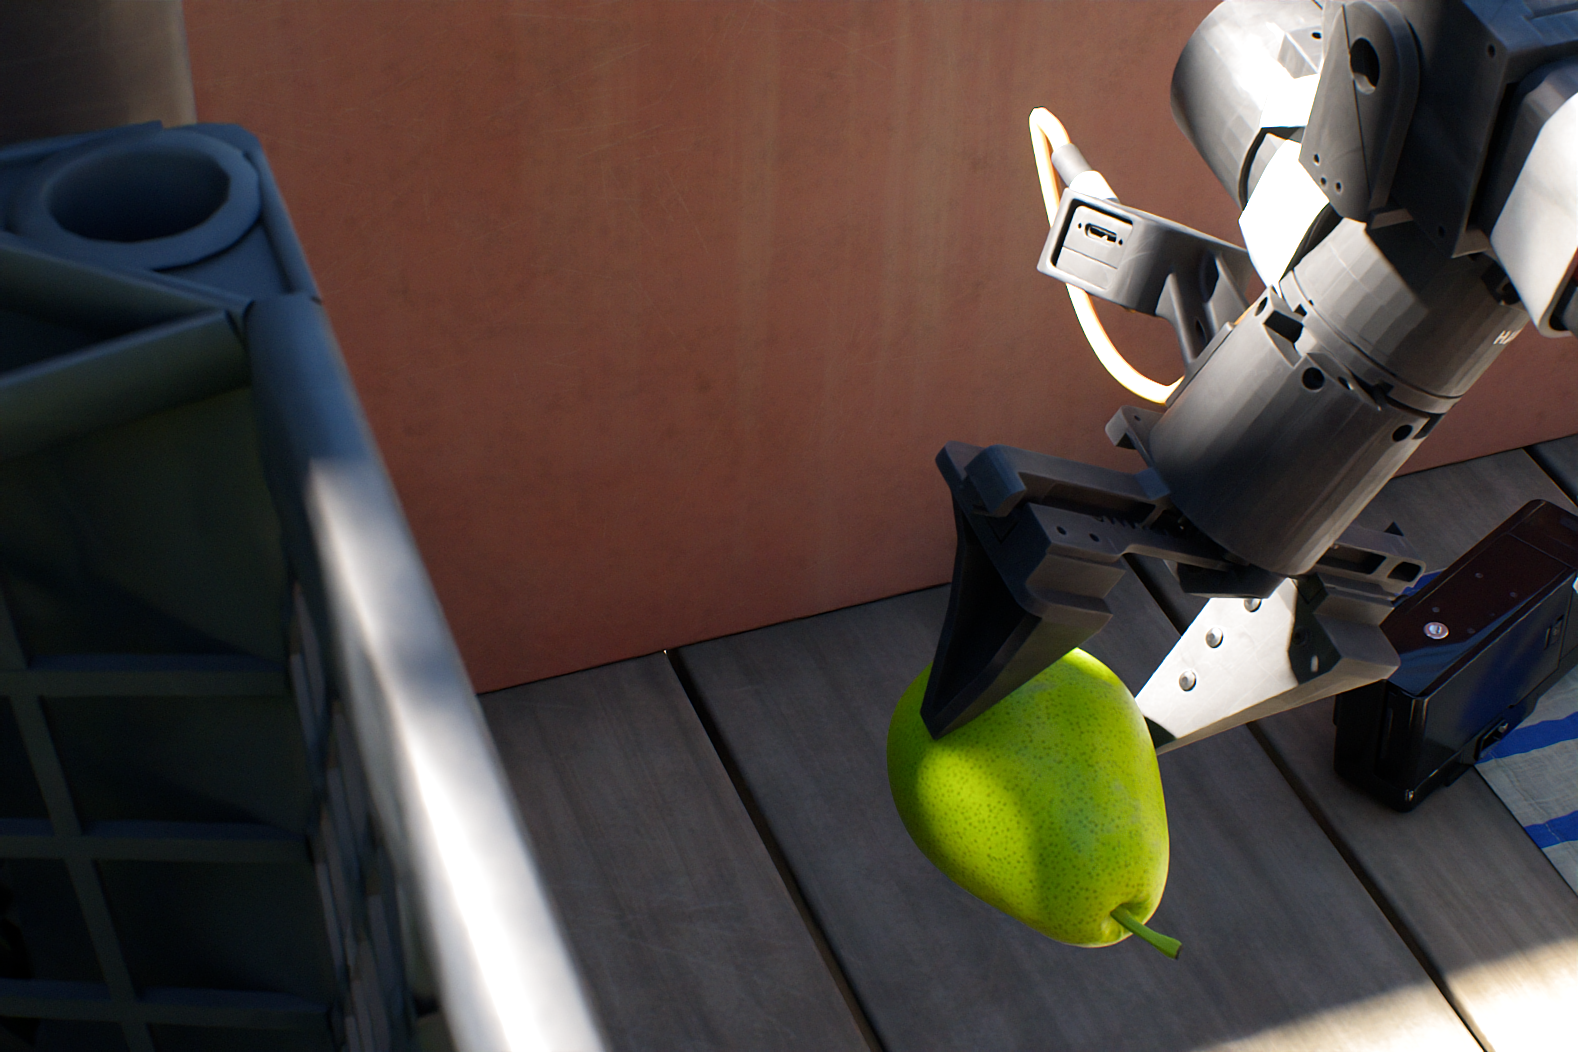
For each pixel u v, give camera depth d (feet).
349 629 1.002
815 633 3.915
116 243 1.169
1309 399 2.362
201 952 1.420
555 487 3.622
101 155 1.226
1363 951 3.479
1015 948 3.471
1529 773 3.725
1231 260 2.596
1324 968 3.456
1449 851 3.616
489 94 3.230
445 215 3.308
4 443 1.175
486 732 0.956
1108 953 3.468
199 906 1.397
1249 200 2.453
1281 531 2.424
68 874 1.426
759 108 3.379
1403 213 2.225
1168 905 3.532
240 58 3.086
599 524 3.687
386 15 3.120
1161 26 3.526
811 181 3.473
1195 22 3.542
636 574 3.765
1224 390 2.416
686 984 3.414
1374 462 2.393
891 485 3.836
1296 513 2.413
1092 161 3.618
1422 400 2.355
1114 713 2.589
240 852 1.331
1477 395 4.161
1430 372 2.335
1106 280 2.583
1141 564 4.053
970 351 3.740
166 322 1.146
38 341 1.196
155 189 1.242
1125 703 2.613
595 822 3.622
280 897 1.365
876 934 3.484
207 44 3.061
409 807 0.939
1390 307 2.311
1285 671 2.627
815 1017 3.378
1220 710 2.667
